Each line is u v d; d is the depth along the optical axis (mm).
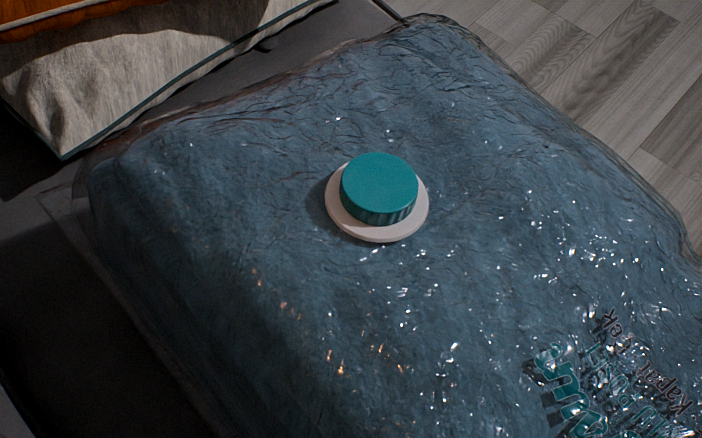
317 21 1003
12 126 867
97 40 797
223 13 858
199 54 855
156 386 731
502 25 1695
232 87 917
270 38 972
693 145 1559
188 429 713
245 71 937
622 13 1749
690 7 1780
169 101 897
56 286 785
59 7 717
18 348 774
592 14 1739
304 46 982
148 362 742
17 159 847
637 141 1552
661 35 1722
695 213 1469
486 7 1721
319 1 949
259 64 955
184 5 840
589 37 1699
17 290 778
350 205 562
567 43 1683
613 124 1570
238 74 931
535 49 1664
